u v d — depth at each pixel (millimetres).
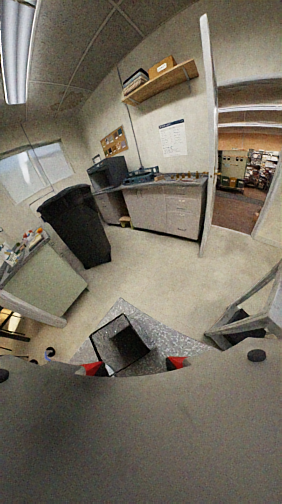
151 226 1769
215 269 1143
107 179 2021
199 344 148
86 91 575
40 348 743
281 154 423
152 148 1237
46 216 868
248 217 1732
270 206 833
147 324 201
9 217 1043
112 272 1468
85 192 1039
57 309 925
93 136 1391
